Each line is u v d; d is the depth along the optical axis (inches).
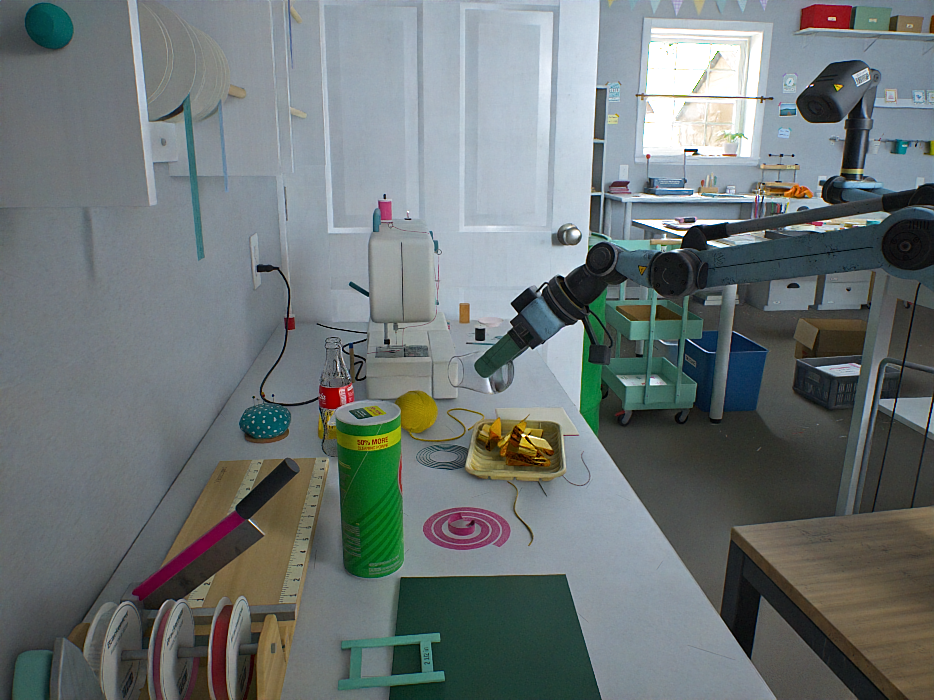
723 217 224.64
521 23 72.79
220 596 26.33
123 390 30.82
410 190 76.06
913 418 73.18
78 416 26.40
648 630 25.82
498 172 76.73
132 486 31.56
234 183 52.76
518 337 36.13
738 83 221.95
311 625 25.98
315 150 62.61
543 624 25.95
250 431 41.65
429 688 22.79
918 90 219.44
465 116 74.82
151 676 19.34
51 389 24.38
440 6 71.15
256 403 48.62
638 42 207.05
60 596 24.56
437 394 48.98
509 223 78.67
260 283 60.99
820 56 213.52
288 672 23.59
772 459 109.41
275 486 23.47
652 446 114.12
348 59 71.46
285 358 59.06
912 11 212.47
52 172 17.61
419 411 42.53
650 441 116.07
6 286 21.65
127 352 31.38
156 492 34.64
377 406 28.74
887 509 93.97
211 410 45.13
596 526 33.03
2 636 20.85
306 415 46.51
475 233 78.11
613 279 35.23
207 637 23.56
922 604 26.14
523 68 74.06
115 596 27.47
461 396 50.30
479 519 33.60
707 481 102.06
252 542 24.48
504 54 73.40
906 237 24.67
